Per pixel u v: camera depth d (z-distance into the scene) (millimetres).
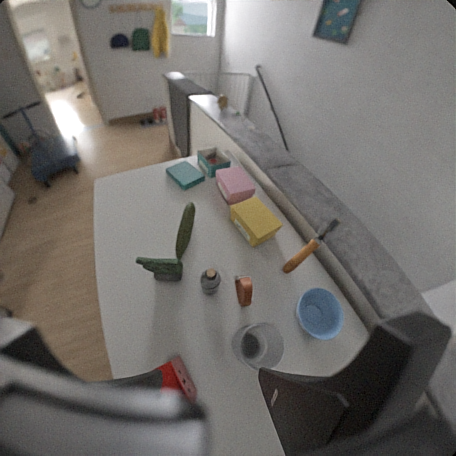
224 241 446
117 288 348
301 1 895
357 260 379
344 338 327
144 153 1892
